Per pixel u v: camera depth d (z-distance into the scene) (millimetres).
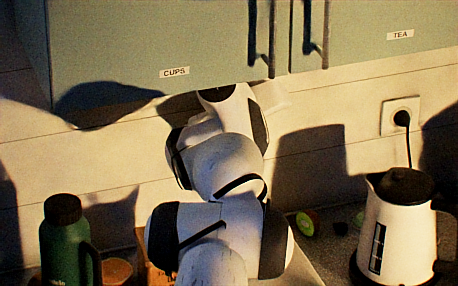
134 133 2554
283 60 2214
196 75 2170
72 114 2486
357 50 2255
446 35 2303
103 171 2573
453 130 2823
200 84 2182
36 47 2171
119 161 2574
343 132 2725
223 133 2107
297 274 2608
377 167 2803
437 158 2847
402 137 2785
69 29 2050
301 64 2230
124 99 2147
